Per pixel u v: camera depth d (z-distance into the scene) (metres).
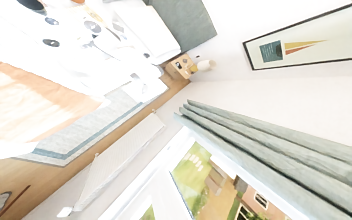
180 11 0.871
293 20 0.573
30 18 0.606
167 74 1.789
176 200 0.562
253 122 0.503
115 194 0.694
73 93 0.666
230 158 0.431
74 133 1.116
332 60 0.601
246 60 0.957
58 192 1.024
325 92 0.611
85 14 0.483
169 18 1.003
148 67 0.513
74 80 0.675
